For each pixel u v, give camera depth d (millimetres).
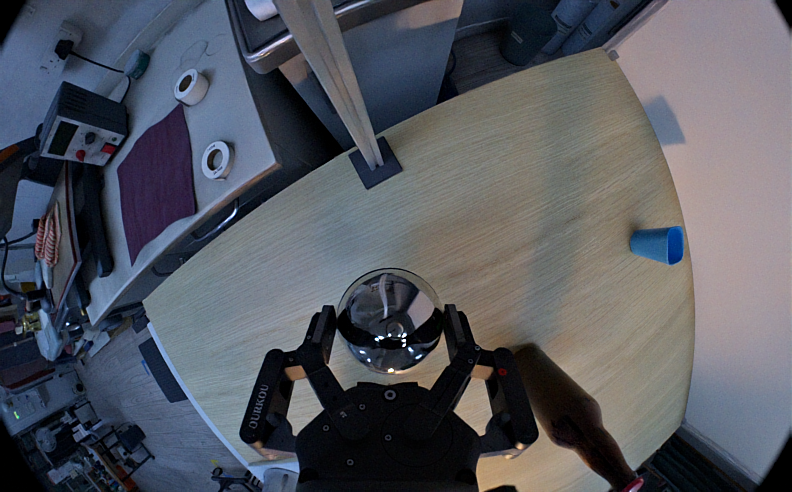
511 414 91
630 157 357
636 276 363
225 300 375
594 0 635
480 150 362
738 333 199
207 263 374
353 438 79
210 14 352
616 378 369
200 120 359
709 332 305
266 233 370
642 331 365
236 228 371
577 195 361
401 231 367
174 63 356
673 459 787
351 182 366
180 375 383
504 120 360
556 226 363
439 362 372
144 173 363
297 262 371
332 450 79
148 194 364
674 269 360
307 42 86
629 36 274
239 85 356
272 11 236
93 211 332
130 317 1120
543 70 356
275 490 309
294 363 124
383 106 670
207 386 381
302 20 73
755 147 115
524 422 86
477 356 125
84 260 351
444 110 361
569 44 1042
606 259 363
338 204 367
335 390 102
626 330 366
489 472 378
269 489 310
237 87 356
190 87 319
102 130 274
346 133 727
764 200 120
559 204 362
